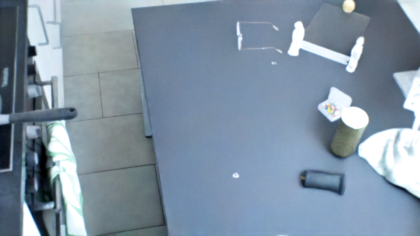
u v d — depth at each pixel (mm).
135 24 1742
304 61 1662
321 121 1502
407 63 1676
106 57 2637
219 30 1741
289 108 1529
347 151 1361
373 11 1843
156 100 1527
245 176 1368
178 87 1564
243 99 1544
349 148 1350
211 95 1549
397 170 1328
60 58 2394
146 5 2919
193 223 1273
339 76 1624
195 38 1710
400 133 1440
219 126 1474
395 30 1781
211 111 1509
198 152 1412
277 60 1659
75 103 2429
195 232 1257
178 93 1549
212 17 1783
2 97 1240
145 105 2138
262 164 1395
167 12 1790
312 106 1538
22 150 1152
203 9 1809
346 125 1290
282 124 1488
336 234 1270
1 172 1110
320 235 1266
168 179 1352
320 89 1585
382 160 1404
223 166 1386
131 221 2047
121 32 2764
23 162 1146
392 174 1333
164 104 1518
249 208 1306
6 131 1175
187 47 1680
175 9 1803
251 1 1850
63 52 2646
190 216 1285
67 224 1515
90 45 2689
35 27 1735
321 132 1476
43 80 1758
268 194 1335
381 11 1845
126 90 2496
